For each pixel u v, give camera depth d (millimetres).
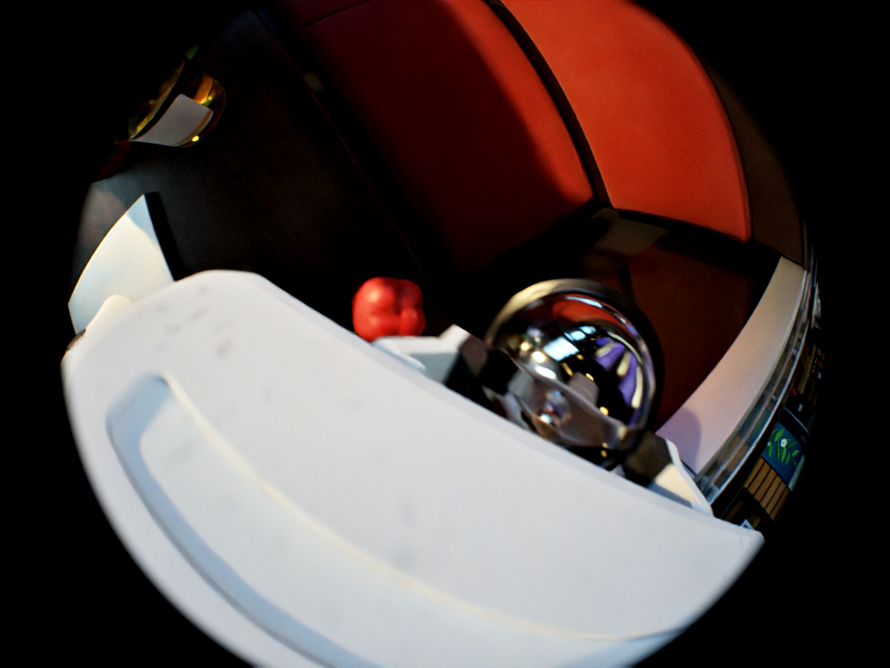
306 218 325
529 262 727
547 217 707
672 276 433
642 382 88
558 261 664
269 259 330
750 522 1321
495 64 521
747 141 210
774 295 247
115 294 247
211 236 295
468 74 521
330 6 356
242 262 320
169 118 140
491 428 54
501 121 585
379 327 320
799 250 204
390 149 562
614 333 91
